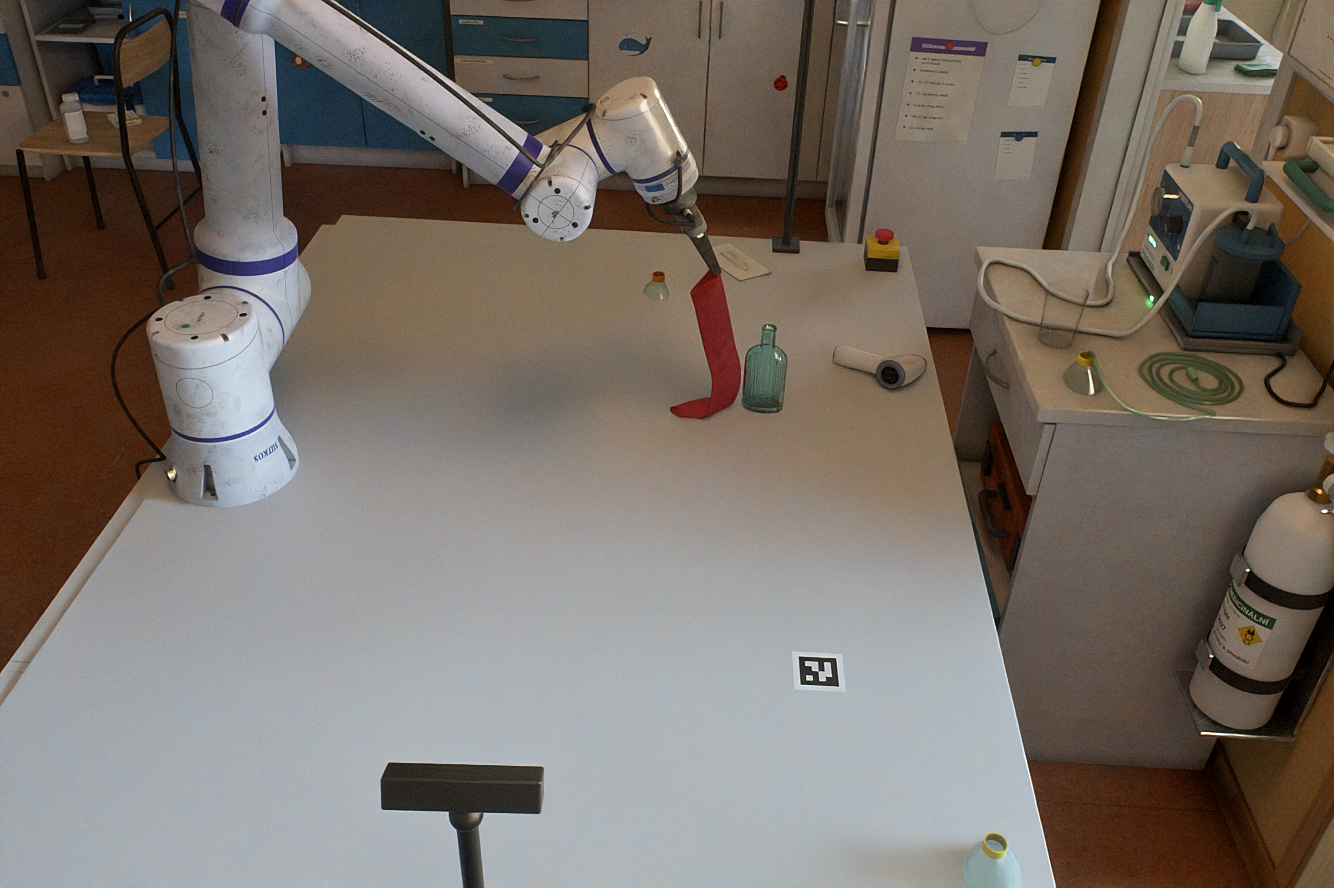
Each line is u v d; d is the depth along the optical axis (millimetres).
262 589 1677
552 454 1962
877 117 3379
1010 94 3309
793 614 1665
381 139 4639
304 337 2251
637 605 1671
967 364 3631
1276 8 4621
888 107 3348
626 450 1977
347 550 1751
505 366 2185
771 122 4391
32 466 3081
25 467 3076
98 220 4212
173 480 1841
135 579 1687
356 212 4409
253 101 1705
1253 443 1910
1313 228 2107
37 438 3183
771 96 4334
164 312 1753
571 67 4307
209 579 1691
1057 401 1902
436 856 1329
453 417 2043
